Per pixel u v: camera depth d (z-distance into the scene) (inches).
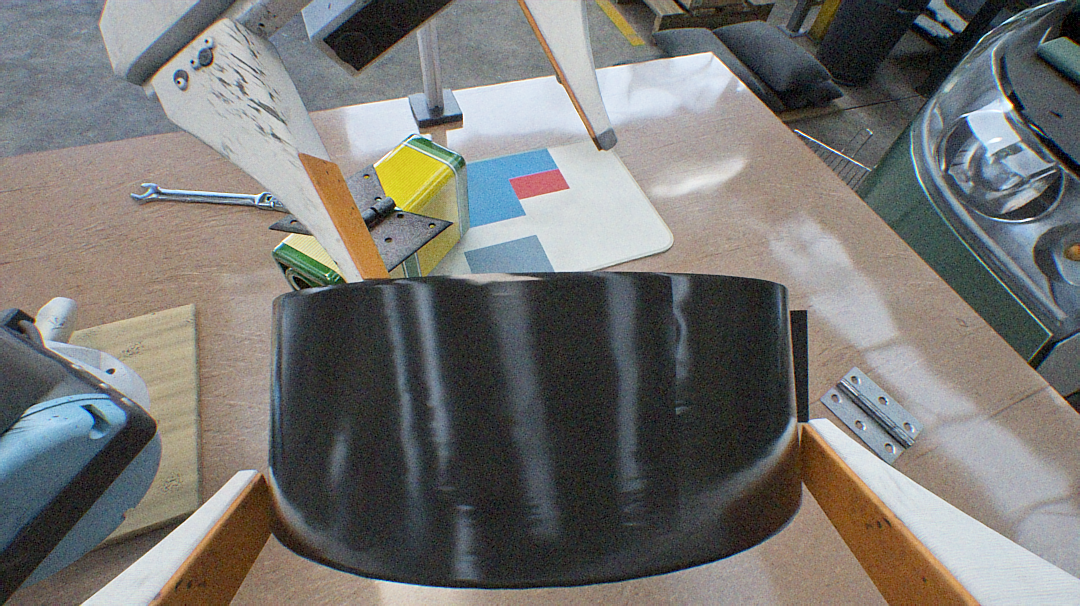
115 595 2.59
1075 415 18.85
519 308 2.30
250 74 4.88
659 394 2.37
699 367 2.48
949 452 17.53
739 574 14.72
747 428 2.62
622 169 24.51
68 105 66.97
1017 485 17.05
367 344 2.44
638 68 30.14
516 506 2.22
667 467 2.35
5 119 64.40
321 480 2.52
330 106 71.68
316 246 14.94
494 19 89.88
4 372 7.83
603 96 28.14
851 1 79.17
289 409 2.76
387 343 2.39
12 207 20.09
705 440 2.45
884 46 80.81
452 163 17.64
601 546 2.23
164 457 14.80
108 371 15.36
